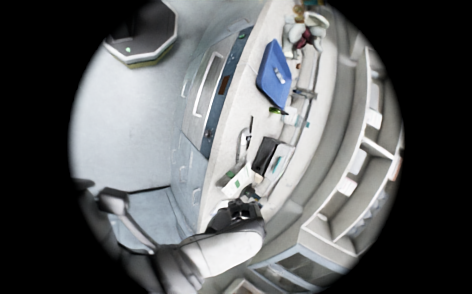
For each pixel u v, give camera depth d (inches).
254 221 3.76
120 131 18.53
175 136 27.30
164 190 35.78
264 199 21.76
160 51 13.33
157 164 34.44
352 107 12.27
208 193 12.80
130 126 21.13
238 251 2.56
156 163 33.93
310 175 21.36
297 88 17.45
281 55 9.79
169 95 28.05
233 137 11.67
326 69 14.84
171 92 28.08
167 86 25.89
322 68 15.56
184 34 18.43
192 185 18.53
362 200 7.64
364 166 10.62
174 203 32.38
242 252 2.62
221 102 11.75
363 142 8.38
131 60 9.43
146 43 9.27
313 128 19.97
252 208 5.21
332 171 15.49
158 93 24.67
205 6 13.54
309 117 20.53
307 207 18.56
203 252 2.12
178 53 21.86
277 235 25.74
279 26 7.55
